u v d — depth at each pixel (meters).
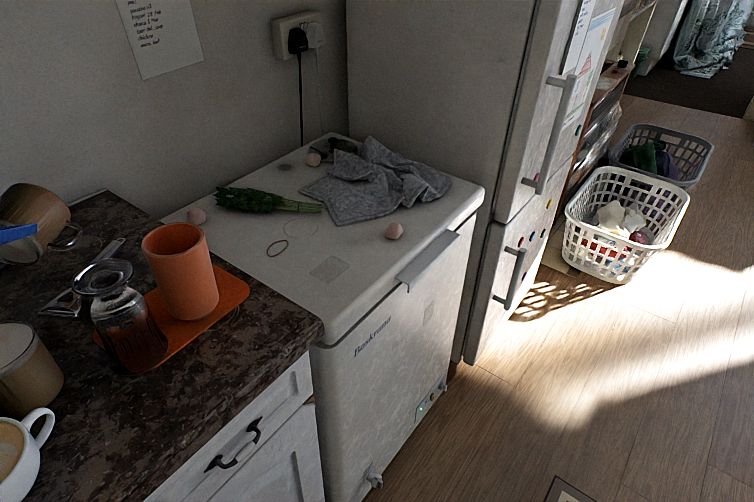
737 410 1.659
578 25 1.073
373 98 1.357
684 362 1.809
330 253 0.938
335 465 1.102
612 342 1.876
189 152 1.122
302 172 1.181
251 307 0.740
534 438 1.557
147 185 1.069
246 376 0.641
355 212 1.032
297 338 0.694
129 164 1.016
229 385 0.630
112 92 0.932
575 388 1.708
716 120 3.501
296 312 0.733
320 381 0.905
